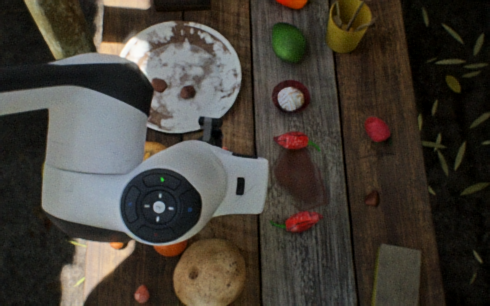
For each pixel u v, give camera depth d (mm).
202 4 1009
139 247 871
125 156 548
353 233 895
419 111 1936
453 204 1823
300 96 962
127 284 851
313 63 1001
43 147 1827
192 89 949
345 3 974
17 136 1836
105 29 1005
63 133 534
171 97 959
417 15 2076
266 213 900
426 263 883
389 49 1018
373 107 976
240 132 947
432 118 1929
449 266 1751
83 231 549
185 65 982
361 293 862
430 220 908
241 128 950
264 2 1041
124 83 532
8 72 462
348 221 902
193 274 777
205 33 996
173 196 500
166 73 975
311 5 1044
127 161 551
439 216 1807
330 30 969
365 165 937
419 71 1992
